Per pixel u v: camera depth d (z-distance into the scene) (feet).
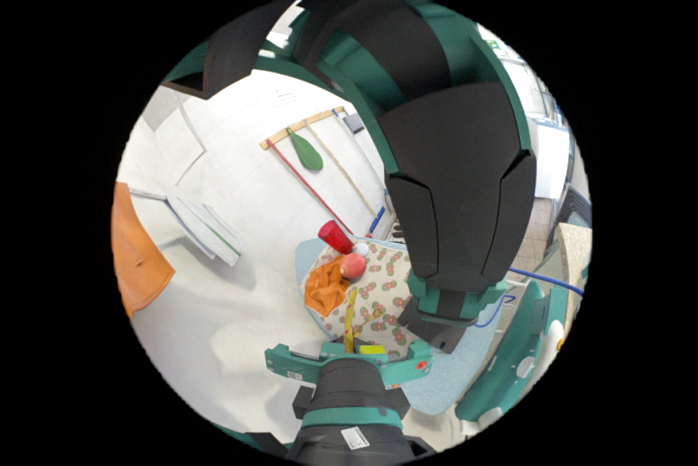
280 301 1.344
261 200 2.080
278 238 2.394
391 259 1.019
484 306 0.178
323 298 1.023
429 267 0.202
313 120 2.461
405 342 0.516
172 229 0.376
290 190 2.473
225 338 0.306
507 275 1.364
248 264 1.567
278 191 2.298
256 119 1.591
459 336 0.341
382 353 0.228
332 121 2.887
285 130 2.076
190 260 0.478
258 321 0.705
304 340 0.875
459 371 0.201
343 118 2.975
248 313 0.695
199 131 0.750
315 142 2.682
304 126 2.355
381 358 0.210
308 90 2.141
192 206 0.616
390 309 0.733
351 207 3.693
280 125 2.005
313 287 1.256
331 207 3.234
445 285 0.205
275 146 1.937
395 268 0.939
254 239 2.044
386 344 0.566
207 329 0.241
